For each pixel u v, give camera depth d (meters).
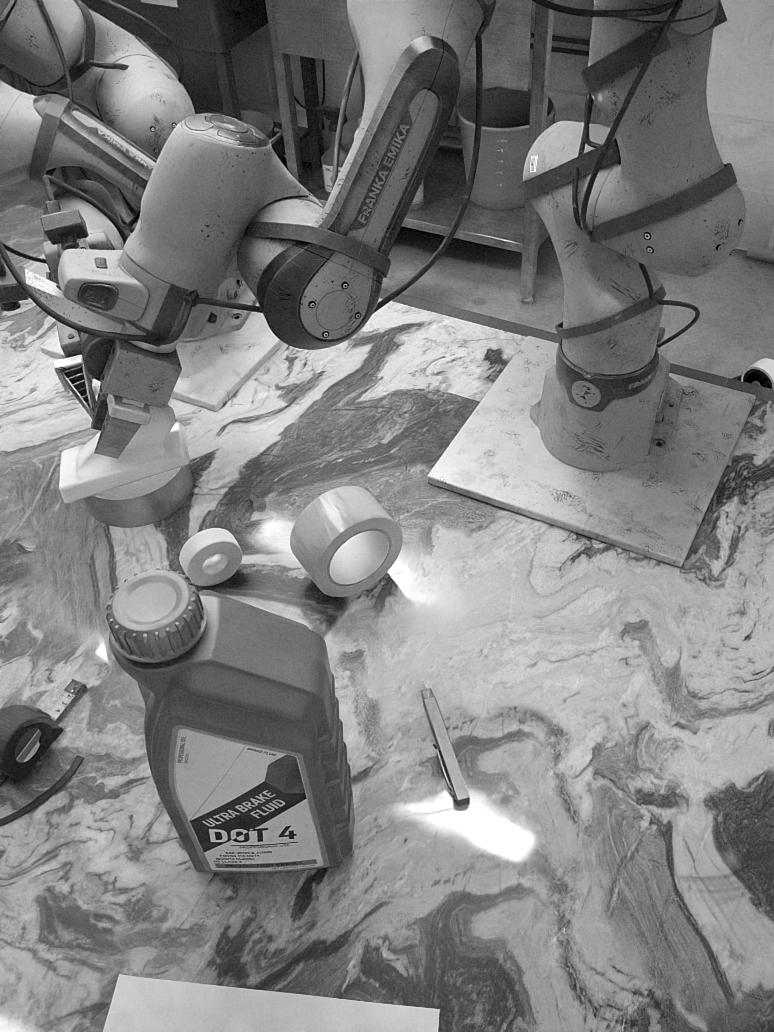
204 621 0.686
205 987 0.839
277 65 2.776
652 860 0.893
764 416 1.298
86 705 1.045
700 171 0.933
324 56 2.667
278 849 0.857
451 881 0.891
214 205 0.786
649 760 0.963
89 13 1.174
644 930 0.851
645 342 1.112
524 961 0.839
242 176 0.784
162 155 0.789
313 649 0.732
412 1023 0.810
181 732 0.712
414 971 0.839
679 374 1.373
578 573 1.131
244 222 0.818
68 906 0.895
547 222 1.072
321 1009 0.821
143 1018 0.825
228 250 0.824
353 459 1.287
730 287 2.927
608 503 1.186
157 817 0.951
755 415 1.300
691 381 1.335
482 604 1.108
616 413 1.174
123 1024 0.822
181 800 0.793
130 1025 0.821
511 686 1.031
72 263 0.820
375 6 0.746
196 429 1.347
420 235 3.231
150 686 0.687
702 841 0.903
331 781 0.799
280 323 0.800
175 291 0.819
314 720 0.725
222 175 0.776
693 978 0.822
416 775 0.966
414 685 1.039
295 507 1.232
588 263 1.070
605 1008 0.810
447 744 0.973
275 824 0.823
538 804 0.938
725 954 0.834
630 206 0.966
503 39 2.401
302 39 2.664
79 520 1.238
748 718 0.988
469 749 0.983
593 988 0.821
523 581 1.128
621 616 1.085
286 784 0.775
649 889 0.875
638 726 0.989
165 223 0.793
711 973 0.824
